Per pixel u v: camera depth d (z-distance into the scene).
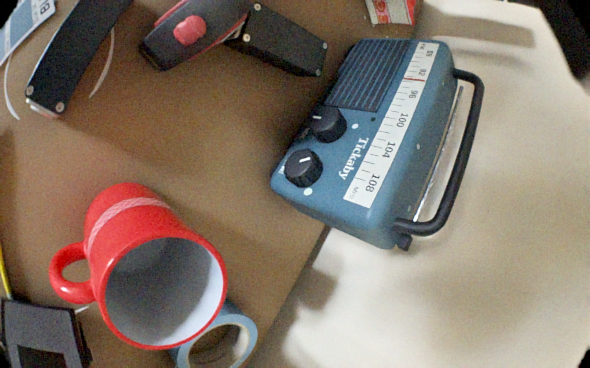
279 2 0.229
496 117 0.301
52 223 0.146
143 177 0.196
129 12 0.144
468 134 0.207
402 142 0.210
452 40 0.386
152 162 0.199
